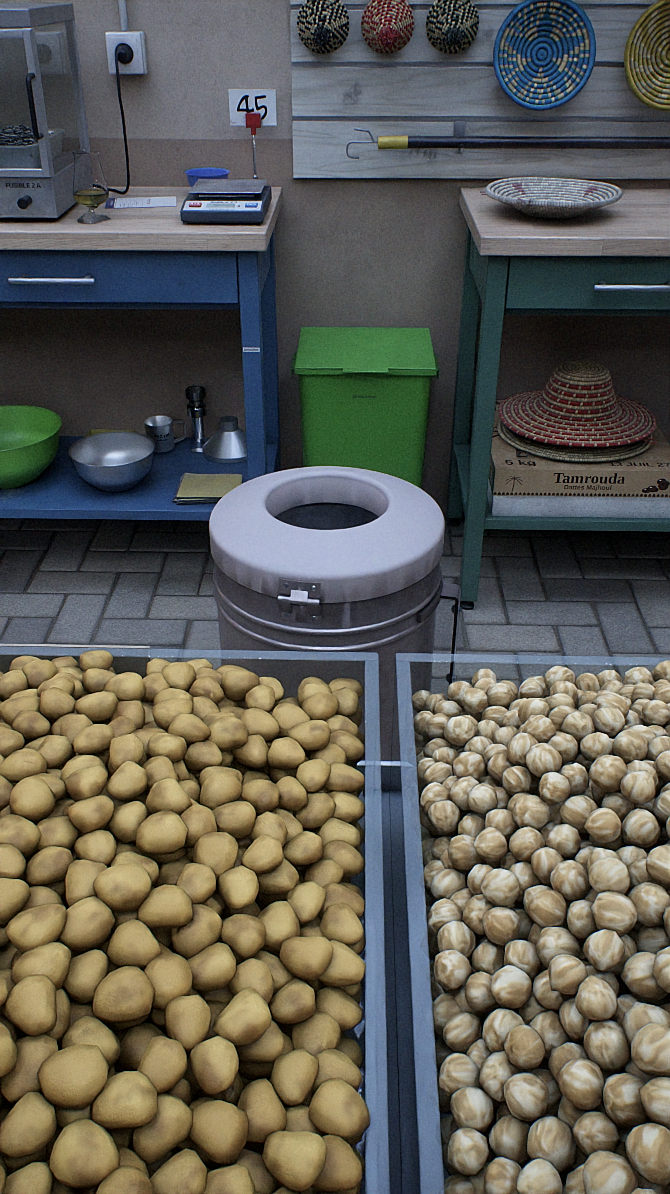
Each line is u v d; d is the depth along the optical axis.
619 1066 0.200
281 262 2.393
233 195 1.994
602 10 2.079
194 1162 0.189
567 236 1.864
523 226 1.935
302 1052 0.218
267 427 2.542
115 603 2.371
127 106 2.223
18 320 2.490
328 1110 0.207
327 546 1.441
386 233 2.350
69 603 2.373
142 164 2.286
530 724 0.289
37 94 1.835
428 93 2.172
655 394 2.540
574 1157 0.194
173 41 2.152
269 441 2.562
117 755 0.277
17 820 0.251
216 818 0.266
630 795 0.250
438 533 1.513
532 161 2.238
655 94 2.099
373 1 2.058
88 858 0.248
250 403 2.107
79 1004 0.220
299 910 0.252
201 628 2.283
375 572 1.423
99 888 0.233
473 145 2.175
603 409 2.224
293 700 0.350
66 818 0.257
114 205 2.106
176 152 2.270
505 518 2.217
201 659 0.351
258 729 0.310
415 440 2.289
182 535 2.654
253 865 0.254
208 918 0.237
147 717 0.318
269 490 1.581
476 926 0.246
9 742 0.285
